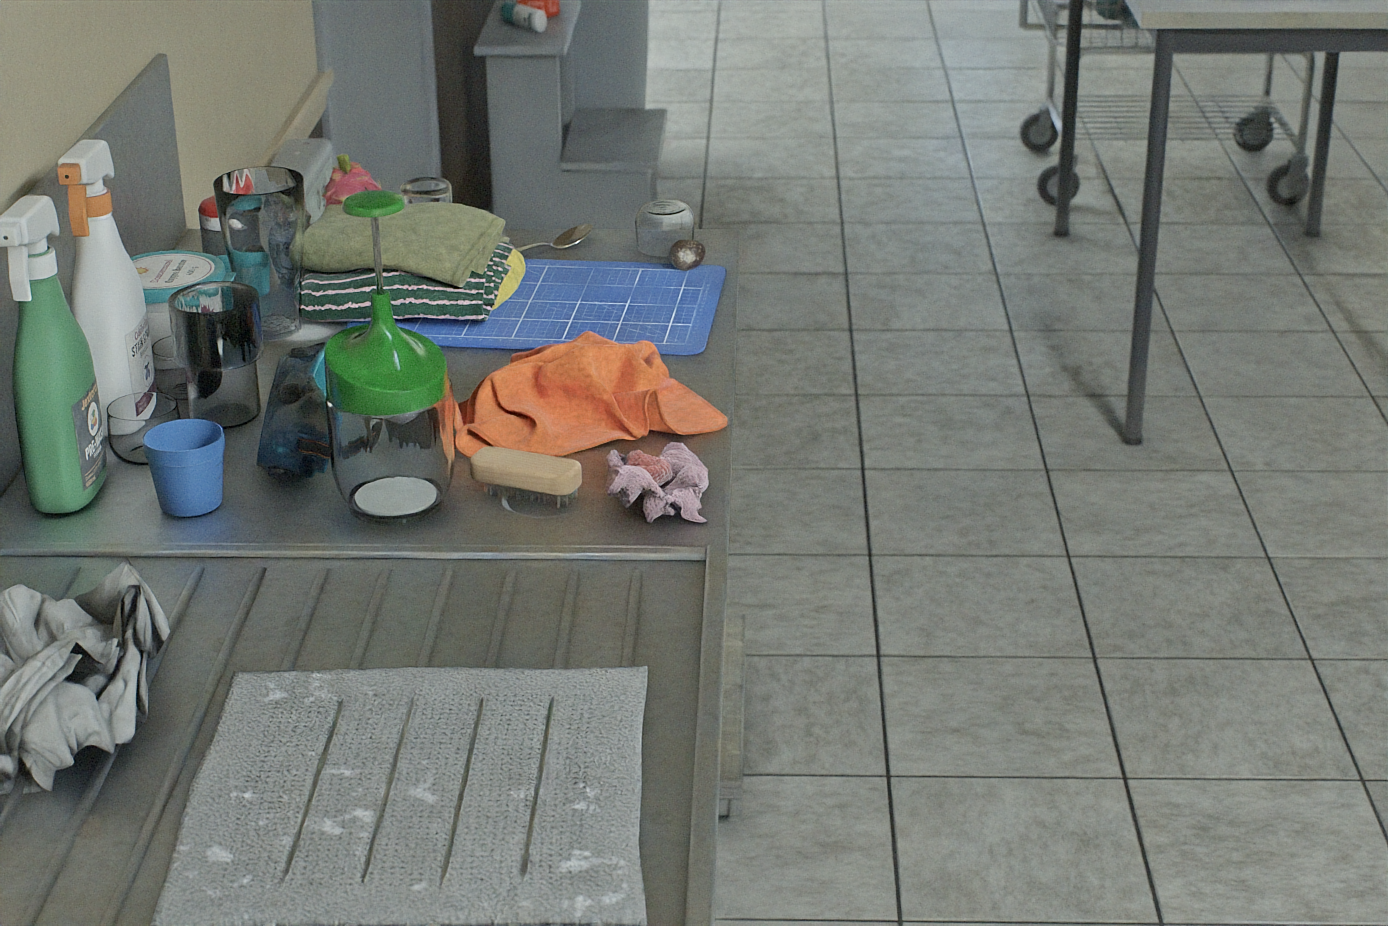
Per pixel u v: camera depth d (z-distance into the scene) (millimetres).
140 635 1569
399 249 2204
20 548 1803
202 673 1636
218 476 1849
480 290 2204
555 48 4622
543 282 2321
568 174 4766
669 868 1413
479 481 1869
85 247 1938
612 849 1423
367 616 1702
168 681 1626
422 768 1512
